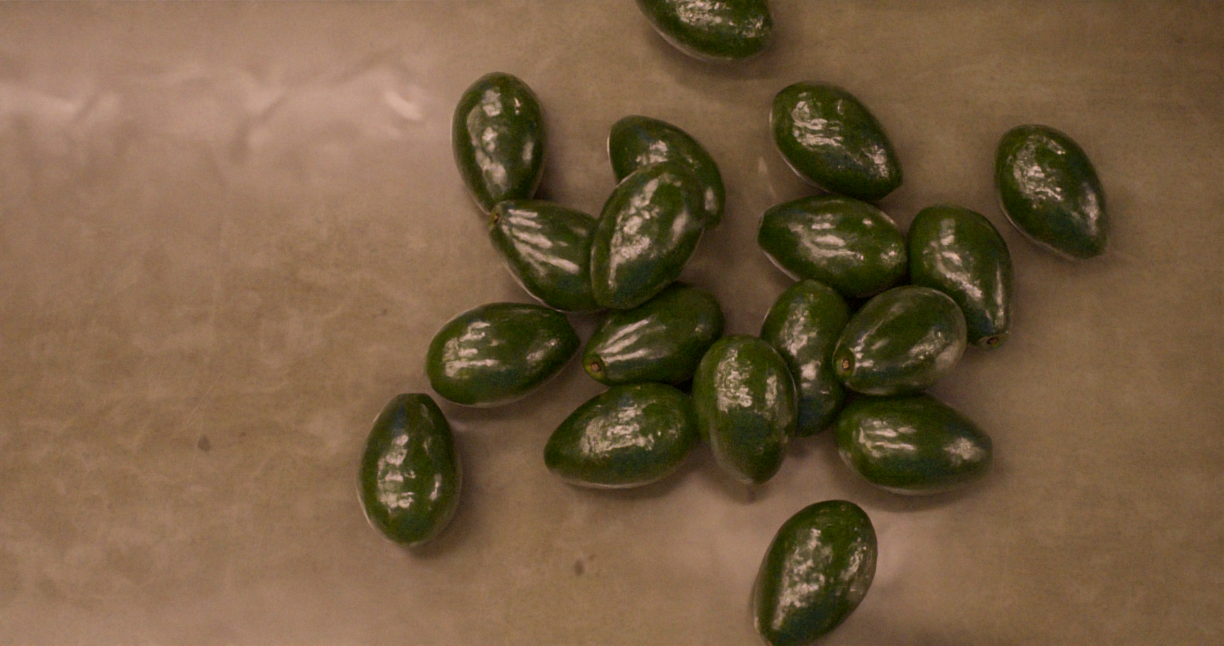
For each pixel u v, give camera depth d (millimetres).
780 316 1028
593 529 1046
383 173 1134
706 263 1107
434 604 1031
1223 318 1087
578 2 1178
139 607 1033
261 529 1049
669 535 1043
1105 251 1071
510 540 1044
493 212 1068
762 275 1103
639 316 1023
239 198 1130
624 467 1001
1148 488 1049
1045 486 1050
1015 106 1144
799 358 1014
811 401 1016
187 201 1129
